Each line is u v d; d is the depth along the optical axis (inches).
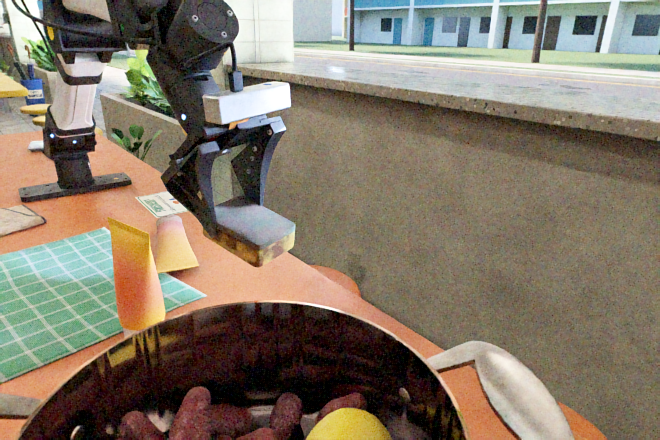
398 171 62.43
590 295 45.92
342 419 11.42
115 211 32.41
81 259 25.57
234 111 16.57
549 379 51.77
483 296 56.23
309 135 76.29
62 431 10.79
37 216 30.14
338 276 47.98
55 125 31.94
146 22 19.04
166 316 20.70
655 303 41.48
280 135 20.12
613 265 43.54
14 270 24.32
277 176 87.27
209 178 18.62
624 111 39.93
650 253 40.85
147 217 31.46
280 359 14.87
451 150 54.87
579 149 43.48
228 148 20.08
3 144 50.21
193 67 18.15
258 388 15.29
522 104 43.61
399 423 13.18
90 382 11.52
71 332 19.43
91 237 28.22
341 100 68.08
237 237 19.50
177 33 17.13
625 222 41.85
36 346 18.55
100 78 29.47
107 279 23.58
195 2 16.89
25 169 41.59
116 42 27.42
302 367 14.88
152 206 33.37
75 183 35.50
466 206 55.08
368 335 13.25
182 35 16.99
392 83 58.71
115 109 150.71
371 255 71.05
